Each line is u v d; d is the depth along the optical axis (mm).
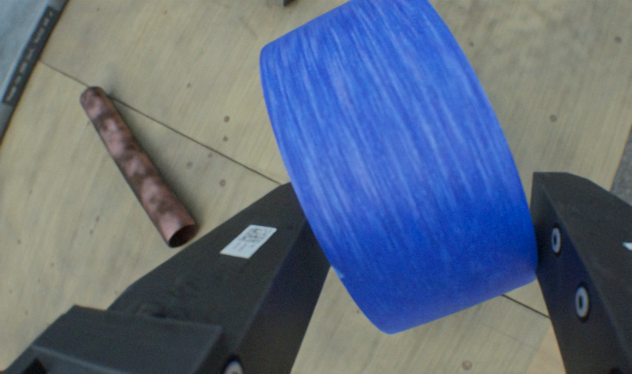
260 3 256
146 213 234
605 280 61
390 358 189
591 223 77
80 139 297
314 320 206
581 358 63
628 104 167
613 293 58
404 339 188
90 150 290
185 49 272
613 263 64
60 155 304
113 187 274
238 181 236
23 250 305
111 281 260
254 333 69
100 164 283
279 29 246
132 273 254
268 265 83
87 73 310
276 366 78
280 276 82
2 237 321
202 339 56
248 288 77
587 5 181
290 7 246
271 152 232
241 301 73
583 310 64
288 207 108
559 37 185
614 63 173
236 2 264
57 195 297
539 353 231
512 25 195
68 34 335
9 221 320
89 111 267
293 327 88
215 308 72
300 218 101
